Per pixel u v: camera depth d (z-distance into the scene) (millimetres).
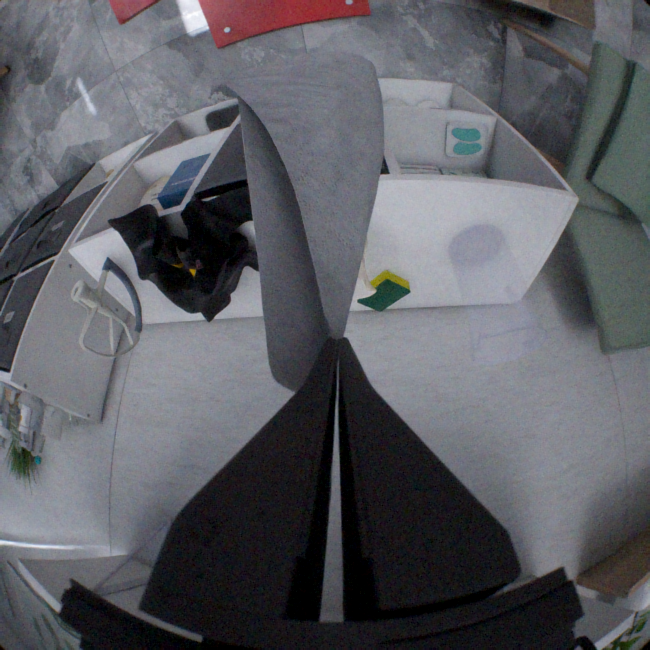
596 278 393
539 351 483
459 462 417
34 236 545
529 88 504
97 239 379
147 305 570
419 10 378
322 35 487
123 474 467
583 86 390
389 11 399
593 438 363
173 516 420
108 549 367
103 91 507
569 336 482
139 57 448
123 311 658
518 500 355
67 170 739
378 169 157
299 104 145
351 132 145
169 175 588
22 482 440
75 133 607
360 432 51
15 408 444
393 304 559
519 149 390
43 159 638
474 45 439
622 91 149
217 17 393
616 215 425
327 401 62
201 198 377
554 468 364
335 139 136
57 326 427
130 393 564
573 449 369
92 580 198
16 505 390
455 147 514
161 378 574
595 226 421
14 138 463
